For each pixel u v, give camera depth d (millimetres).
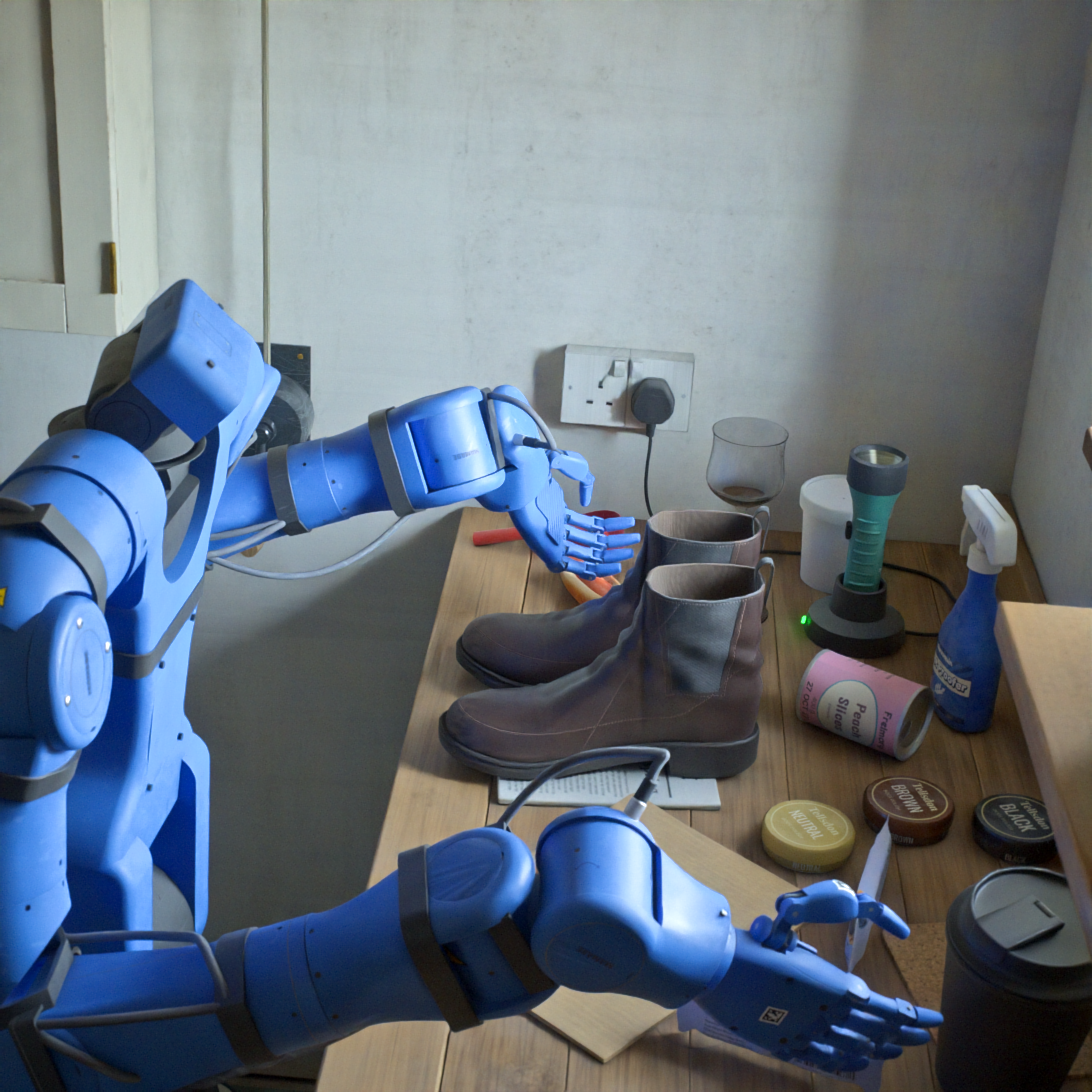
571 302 2174
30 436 2297
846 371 2184
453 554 2168
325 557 2336
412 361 2219
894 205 2098
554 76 2067
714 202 2112
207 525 1445
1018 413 2190
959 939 1331
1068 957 1303
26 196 1994
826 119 2064
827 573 2118
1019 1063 1335
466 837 1217
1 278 2032
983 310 2141
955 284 2131
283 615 2375
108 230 1996
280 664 2406
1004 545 1789
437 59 2069
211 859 2541
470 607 2055
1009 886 1359
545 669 1857
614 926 1148
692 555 1795
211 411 1289
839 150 2077
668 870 1212
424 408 1738
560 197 2123
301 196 2145
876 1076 1392
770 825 1668
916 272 2129
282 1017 1198
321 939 1205
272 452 1781
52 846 1197
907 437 2212
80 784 1415
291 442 2212
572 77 2066
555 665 1855
